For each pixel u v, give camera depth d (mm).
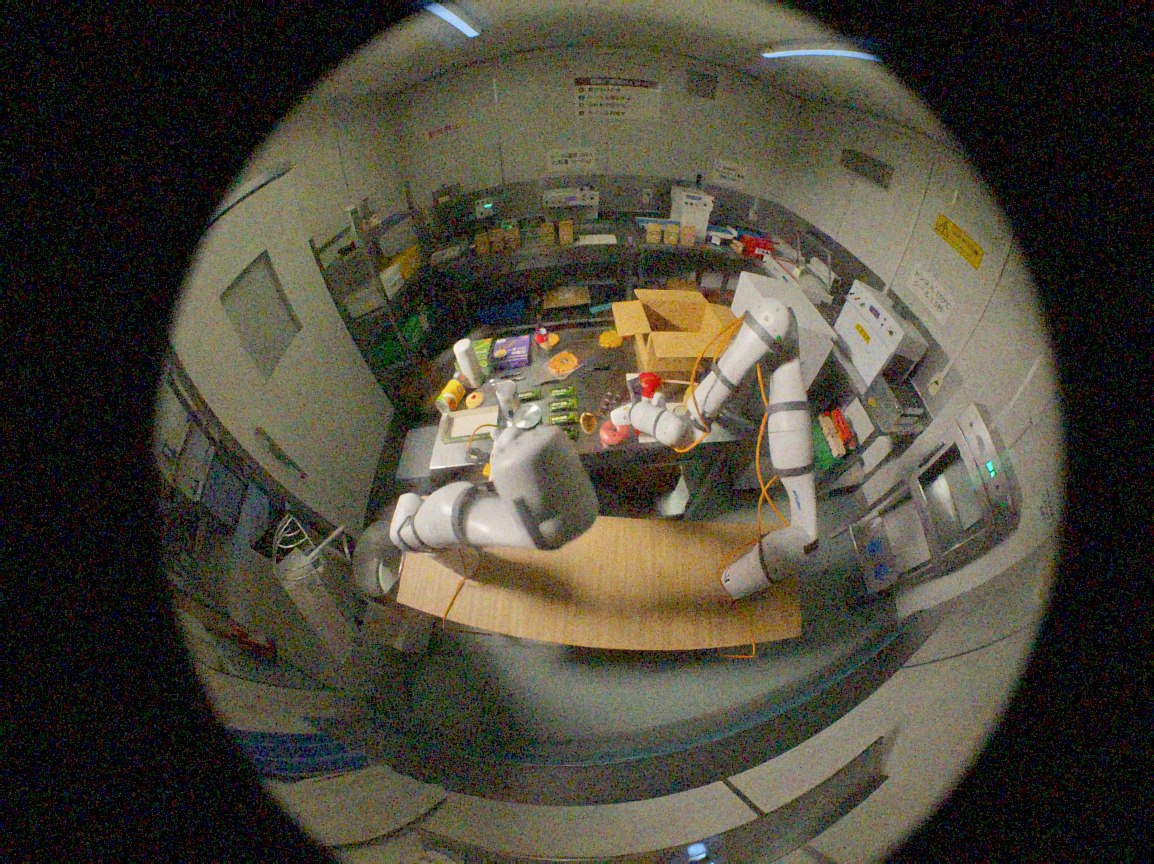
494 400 1006
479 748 818
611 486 1577
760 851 156
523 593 728
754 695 1172
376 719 812
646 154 1628
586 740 1056
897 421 1016
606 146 1553
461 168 1467
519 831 324
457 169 1462
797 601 708
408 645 1047
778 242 2168
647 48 711
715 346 927
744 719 904
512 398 890
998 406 430
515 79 886
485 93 930
